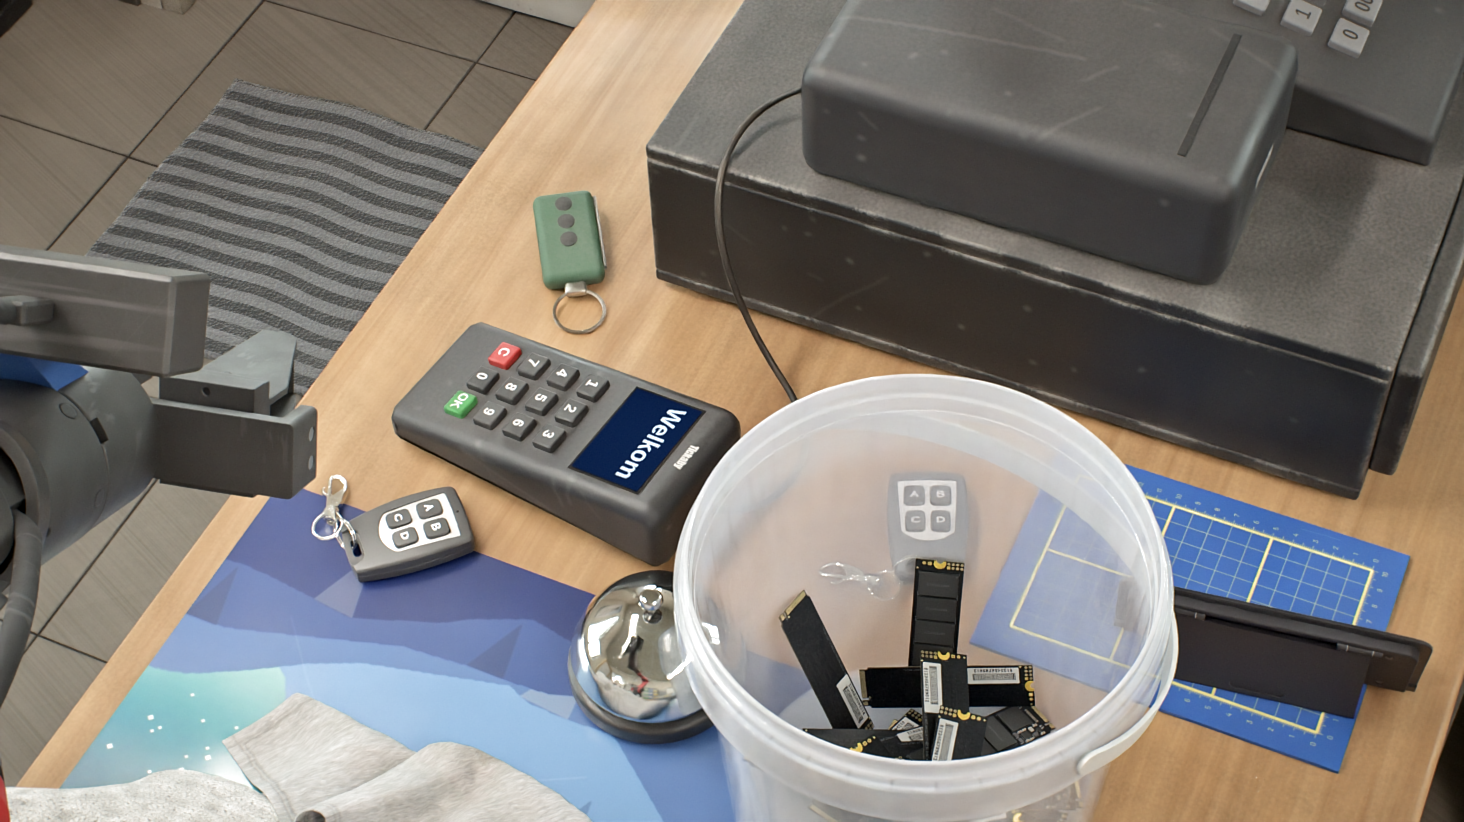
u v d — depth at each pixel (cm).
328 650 111.8
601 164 132.8
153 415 75.9
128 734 109.1
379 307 126.3
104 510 73.7
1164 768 106.4
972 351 119.2
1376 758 106.4
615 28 140.3
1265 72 110.3
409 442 118.8
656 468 112.5
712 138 118.7
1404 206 114.1
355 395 122.3
